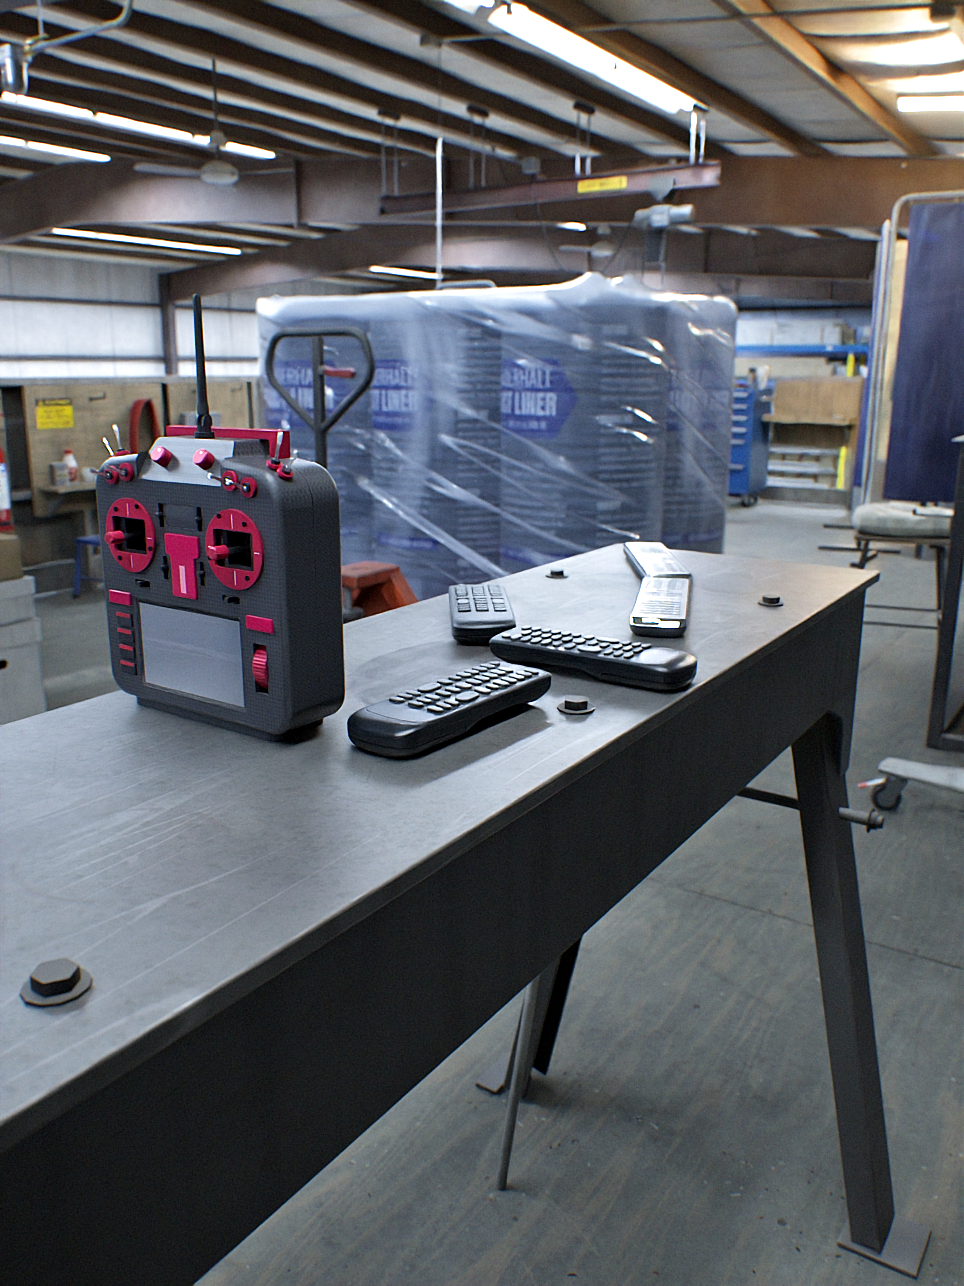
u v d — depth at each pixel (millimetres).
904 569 5949
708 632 935
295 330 3069
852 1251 1317
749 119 8067
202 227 19842
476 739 663
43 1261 358
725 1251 1322
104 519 701
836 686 1175
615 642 812
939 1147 1500
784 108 7891
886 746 3131
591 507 3364
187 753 637
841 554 6427
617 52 6153
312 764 620
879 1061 1693
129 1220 389
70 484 4999
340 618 662
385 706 660
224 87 8553
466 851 534
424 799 570
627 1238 1344
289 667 631
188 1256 419
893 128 8025
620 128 9251
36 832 526
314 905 456
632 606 1037
